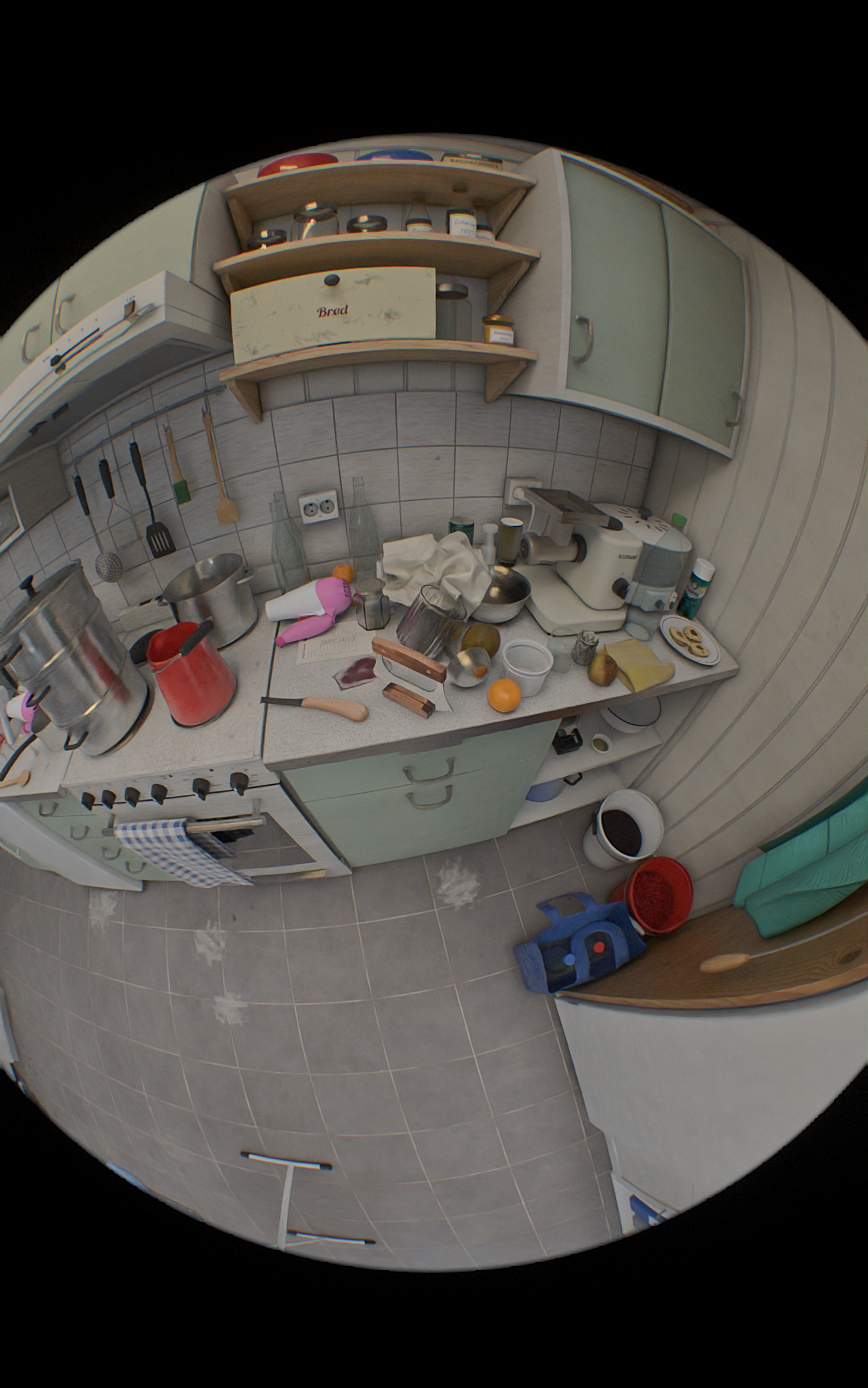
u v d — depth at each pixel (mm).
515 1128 544
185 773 554
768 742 648
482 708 629
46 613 323
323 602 732
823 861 231
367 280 275
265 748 570
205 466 613
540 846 1322
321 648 739
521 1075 713
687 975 423
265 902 1148
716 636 798
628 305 280
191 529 720
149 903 1051
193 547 759
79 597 397
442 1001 934
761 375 285
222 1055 678
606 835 1213
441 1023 876
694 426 478
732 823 781
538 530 983
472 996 944
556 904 1159
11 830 527
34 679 340
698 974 393
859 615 314
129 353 174
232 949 999
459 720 612
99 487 508
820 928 193
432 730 598
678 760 1036
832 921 177
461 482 829
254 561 854
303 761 569
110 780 507
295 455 674
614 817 1259
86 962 743
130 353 176
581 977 762
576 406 685
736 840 758
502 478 837
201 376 434
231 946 1006
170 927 1003
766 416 355
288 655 728
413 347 397
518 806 1056
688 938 689
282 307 281
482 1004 921
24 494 287
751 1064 121
